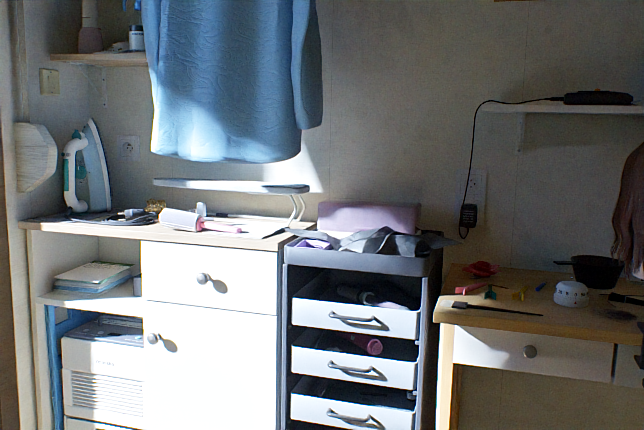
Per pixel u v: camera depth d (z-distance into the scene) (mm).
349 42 1693
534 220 1617
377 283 1737
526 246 1633
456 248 1690
